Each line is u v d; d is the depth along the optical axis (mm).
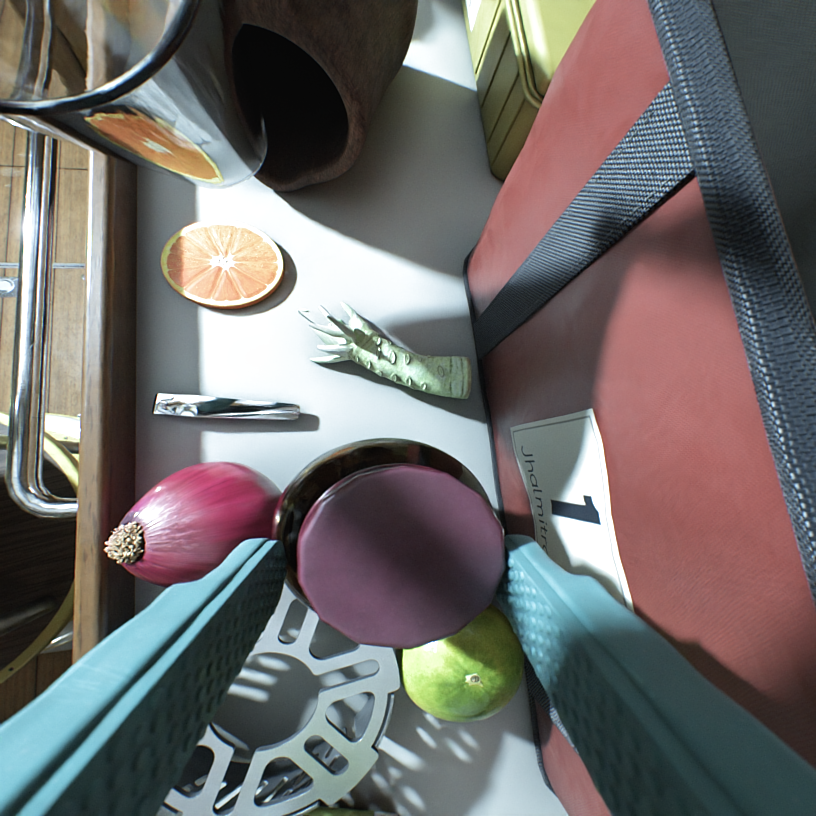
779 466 83
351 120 225
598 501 150
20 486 231
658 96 108
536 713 238
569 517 168
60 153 1178
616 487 141
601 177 134
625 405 132
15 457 233
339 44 196
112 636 70
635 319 124
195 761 205
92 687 57
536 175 175
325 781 187
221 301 261
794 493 80
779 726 92
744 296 86
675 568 117
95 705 53
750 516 93
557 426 175
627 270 127
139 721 55
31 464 237
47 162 273
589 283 147
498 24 284
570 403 165
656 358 118
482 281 260
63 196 1154
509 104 278
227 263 266
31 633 583
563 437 173
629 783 53
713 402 101
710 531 103
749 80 179
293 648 196
